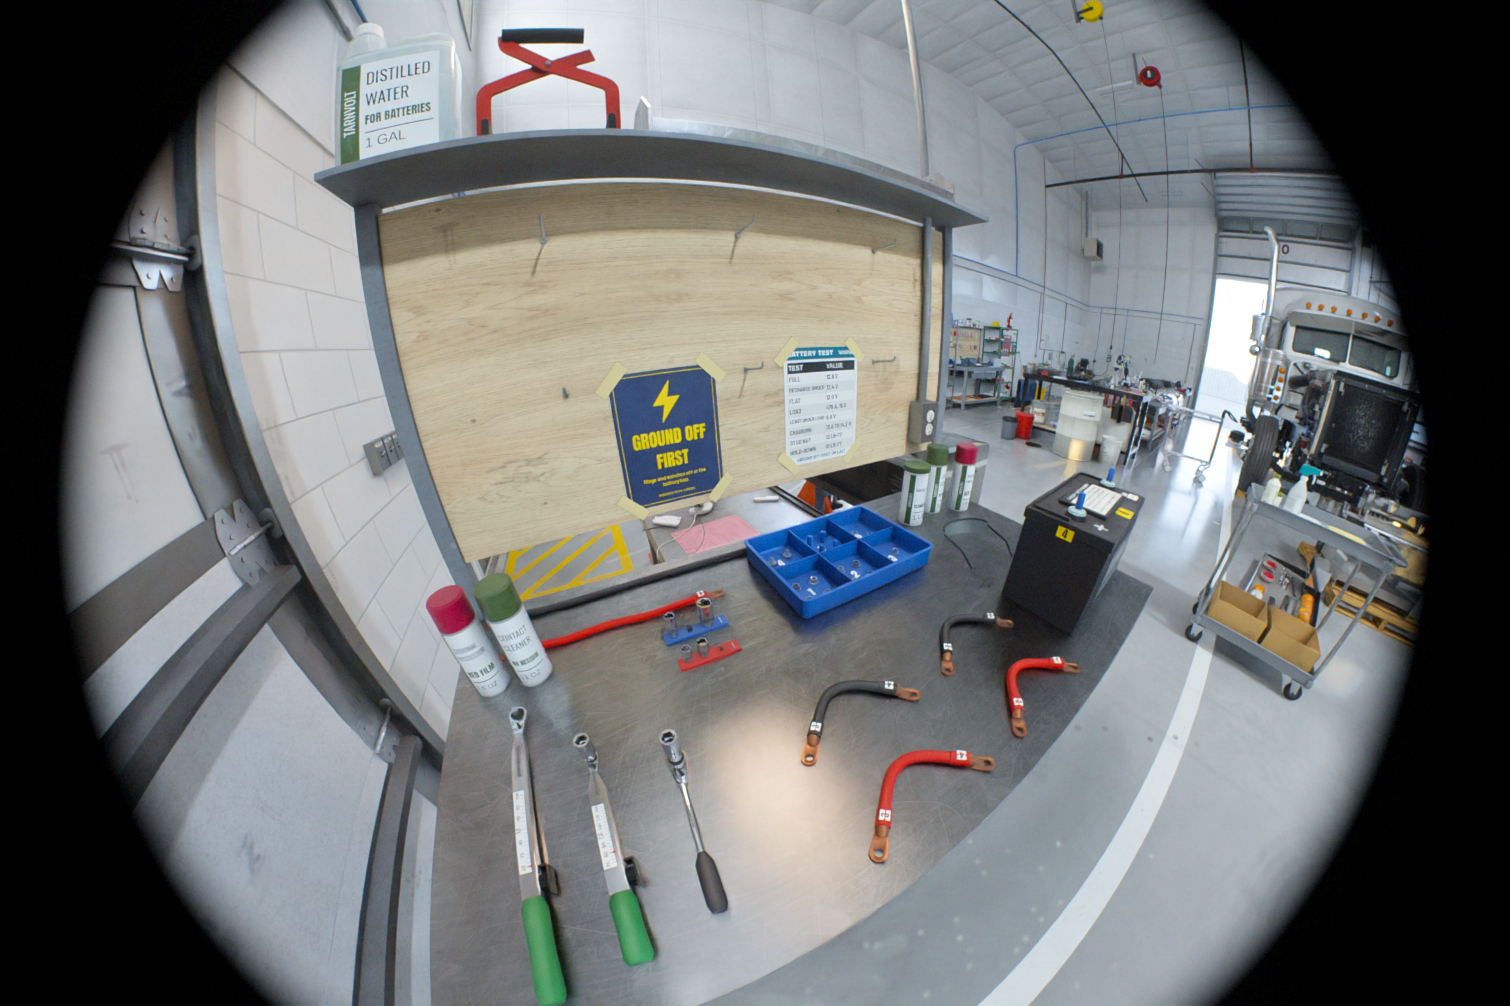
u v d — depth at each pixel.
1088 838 0.717
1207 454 4.171
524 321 0.540
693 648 0.618
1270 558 1.488
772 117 3.864
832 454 0.936
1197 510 2.491
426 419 0.520
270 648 0.416
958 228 5.933
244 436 0.396
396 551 1.114
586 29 2.441
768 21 3.094
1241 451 2.538
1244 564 1.636
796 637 0.628
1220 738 0.775
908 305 0.868
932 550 0.837
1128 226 7.141
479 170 0.377
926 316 0.881
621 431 0.690
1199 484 3.056
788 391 0.814
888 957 0.591
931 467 0.957
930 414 0.978
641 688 0.541
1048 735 0.381
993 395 7.551
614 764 0.421
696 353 0.696
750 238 0.645
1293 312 1.876
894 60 3.955
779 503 1.495
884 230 0.754
